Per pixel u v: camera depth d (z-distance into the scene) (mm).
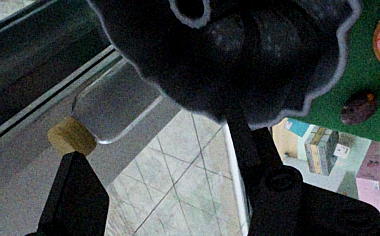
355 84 371
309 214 101
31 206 595
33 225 608
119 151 733
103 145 693
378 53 325
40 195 604
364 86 367
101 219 153
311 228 102
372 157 1080
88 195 147
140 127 767
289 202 100
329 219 98
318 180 1282
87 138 378
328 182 1263
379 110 374
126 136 739
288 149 1388
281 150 1415
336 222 97
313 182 1282
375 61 344
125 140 739
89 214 143
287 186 105
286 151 1402
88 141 380
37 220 612
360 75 362
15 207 571
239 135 126
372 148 1108
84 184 147
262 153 127
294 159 1393
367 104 353
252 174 114
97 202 154
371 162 1066
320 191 107
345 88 381
